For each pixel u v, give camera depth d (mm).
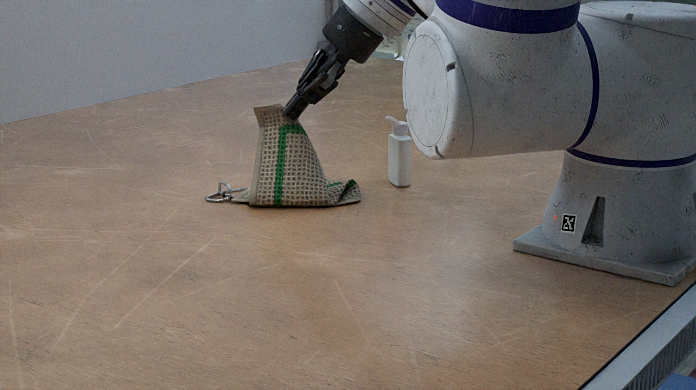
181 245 1294
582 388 945
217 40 2355
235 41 2405
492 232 1346
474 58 1088
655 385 1028
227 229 1354
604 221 1208
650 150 1183
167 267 1221
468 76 1086
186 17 2262
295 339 1032
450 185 1551
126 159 1687
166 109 2051
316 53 1439
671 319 1090
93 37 2062
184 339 1031
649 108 1166
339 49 1386
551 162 1678
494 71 1088
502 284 1174
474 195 1502
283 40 2547
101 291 1150
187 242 1305
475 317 1085
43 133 1856
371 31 1383
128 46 2141
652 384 1019
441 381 947
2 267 1219
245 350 1008
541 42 1076
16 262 1235
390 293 1147
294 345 1019
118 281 1178
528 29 1064
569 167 1253
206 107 2070
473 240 1316
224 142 1797
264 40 2488
